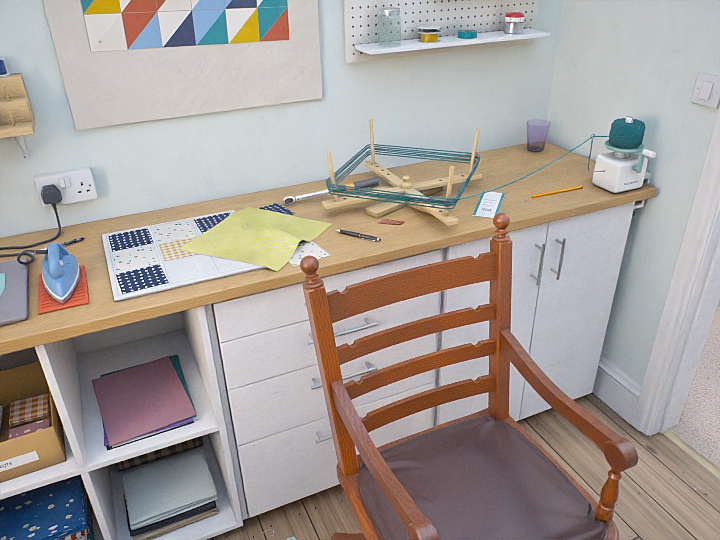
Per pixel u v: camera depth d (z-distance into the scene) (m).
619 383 2.267
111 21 1.557
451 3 1.926
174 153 1.792
